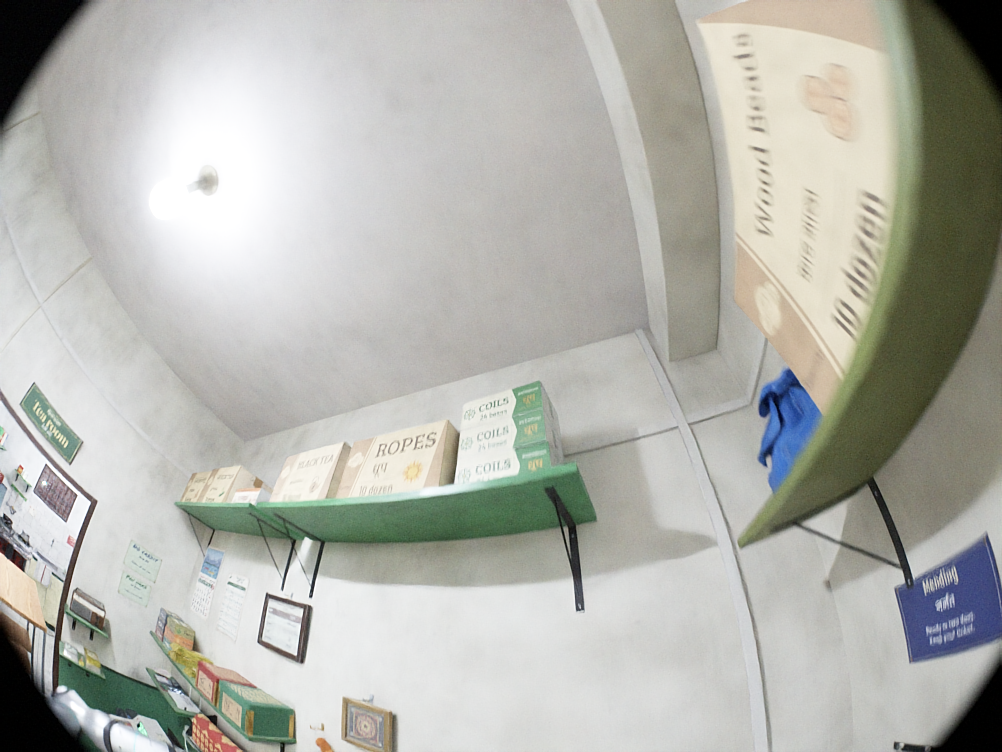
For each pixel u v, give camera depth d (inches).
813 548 19.42
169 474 47.14
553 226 38.55
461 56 23.79
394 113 27.94
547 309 47.15
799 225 7.39
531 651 23.82
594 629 23.68
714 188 26.22
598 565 28.21
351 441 55.58
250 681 23.64
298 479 36.12
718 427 33.35
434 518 30.70
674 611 22.14
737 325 32.70
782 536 22.00
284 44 18.47
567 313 47.62
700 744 11.58
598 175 33.76
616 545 29.02
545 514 29.84
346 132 28.71
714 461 30.85
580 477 25.17
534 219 37.94
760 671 14.31
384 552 36.92
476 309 47.05
